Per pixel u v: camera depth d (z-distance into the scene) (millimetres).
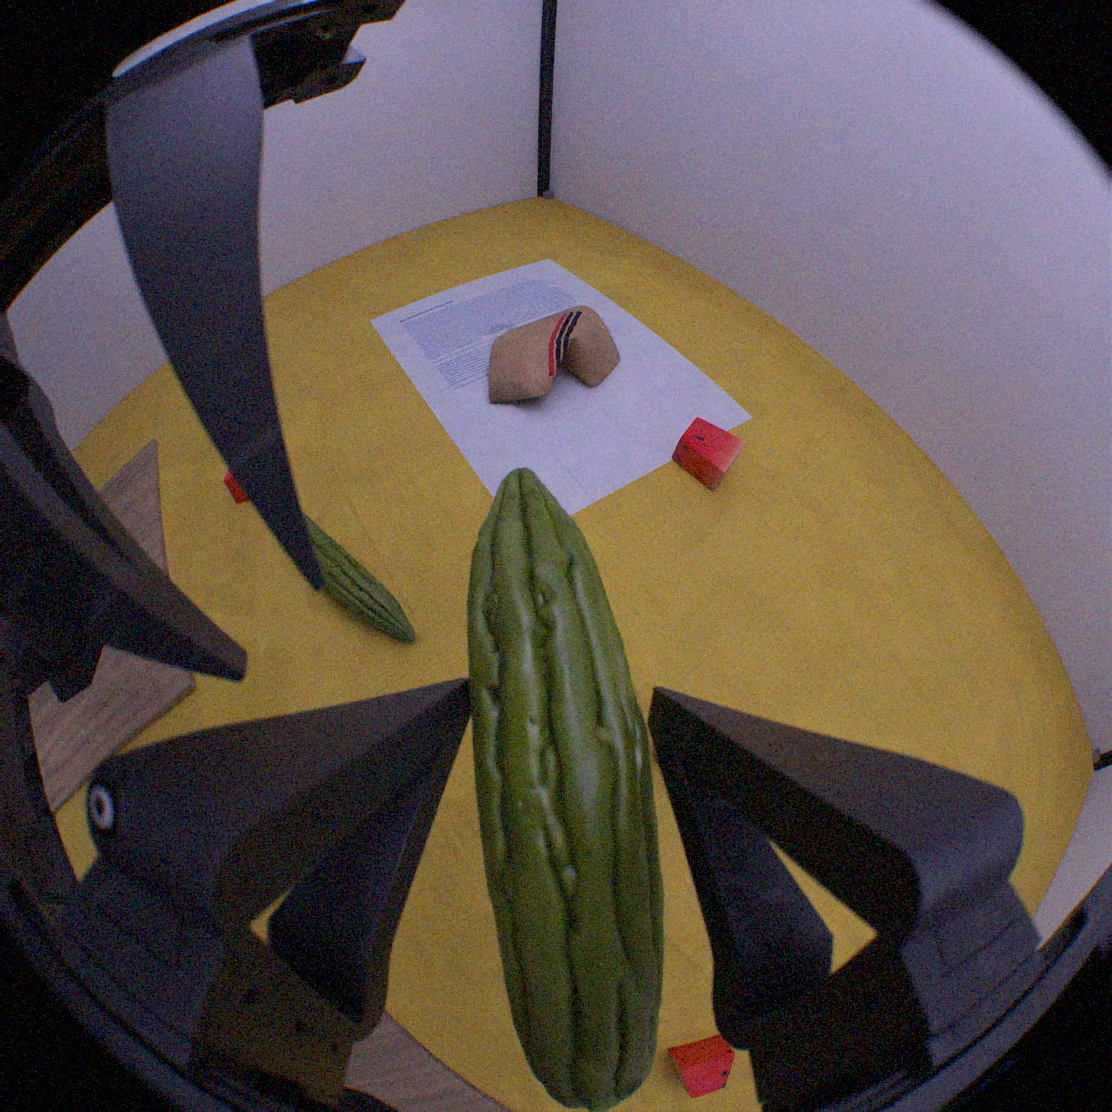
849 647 360
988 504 418
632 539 400
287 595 363
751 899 52
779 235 475
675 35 285
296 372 495
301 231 550
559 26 366
